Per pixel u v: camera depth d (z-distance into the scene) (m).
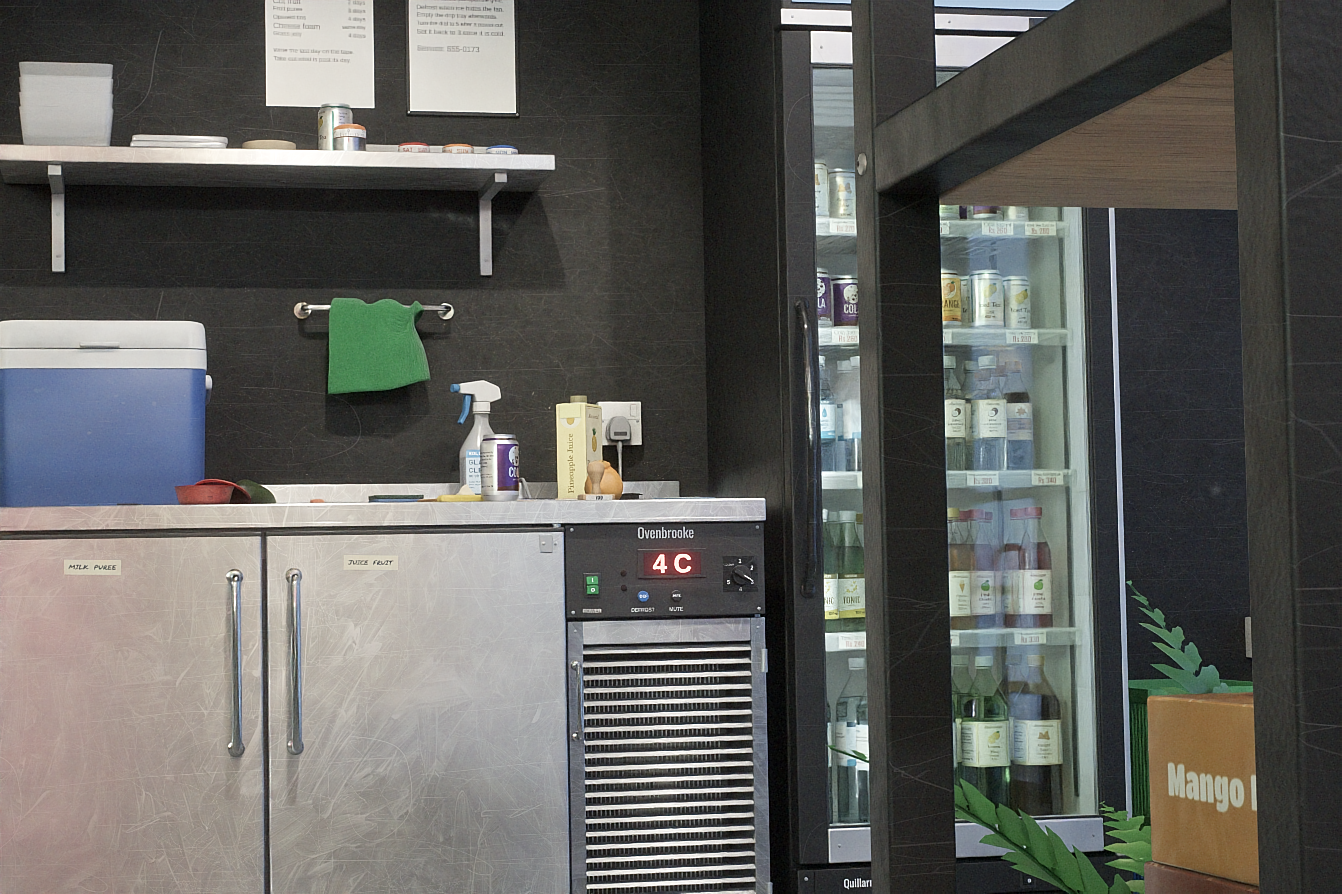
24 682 3.964
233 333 4.770
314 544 4.076
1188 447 5.181
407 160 4.600
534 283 4.902
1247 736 0.750
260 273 4.788
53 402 4.324
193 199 4.768
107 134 4.741
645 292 4.950
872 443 0.882
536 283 4.903
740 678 4.384
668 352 4.953
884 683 0.870
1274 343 0.572
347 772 4.066
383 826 4.073
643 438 4.932
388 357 4.729
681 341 4.960
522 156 4.647
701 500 4.221
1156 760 0.812
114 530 4.042
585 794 4.180
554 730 4.143
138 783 3.993
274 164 4.547
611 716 4.195
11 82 4.708
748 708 4.255
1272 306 0.573
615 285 4.937
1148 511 5.154
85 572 3.994
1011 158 0.816
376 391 4.823
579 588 4.182
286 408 4.783
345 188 4.825
